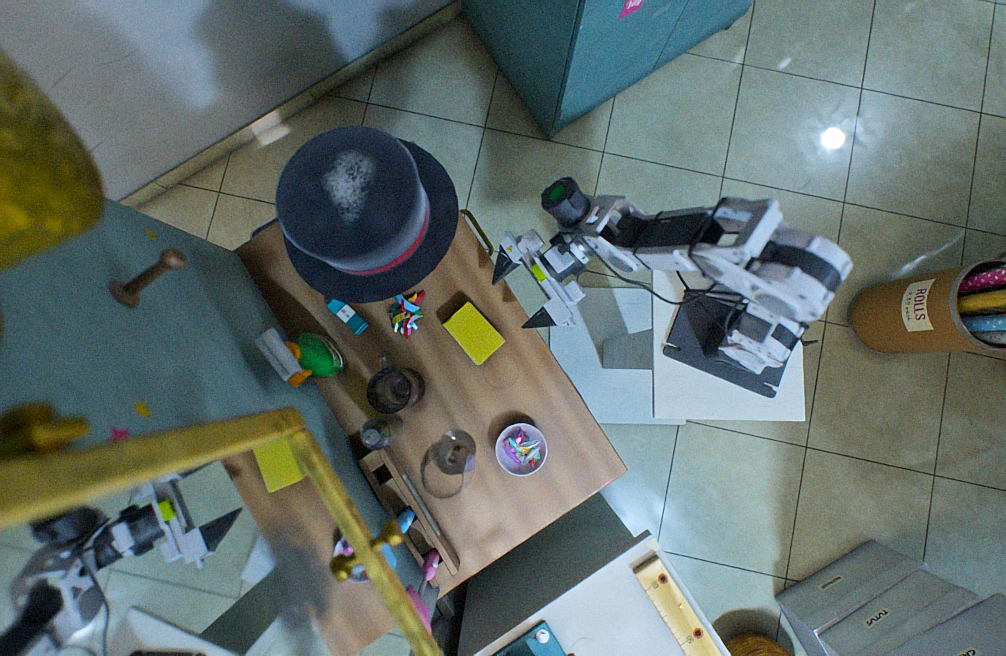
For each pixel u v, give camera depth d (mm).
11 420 240
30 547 214
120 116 1438
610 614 812
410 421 901
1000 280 1271
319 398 879
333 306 911
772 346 703
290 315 920
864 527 1694
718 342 823
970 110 1841
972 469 1713
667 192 1808
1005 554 1686
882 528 1694
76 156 328
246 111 1701
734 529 1694
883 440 1723
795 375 885
